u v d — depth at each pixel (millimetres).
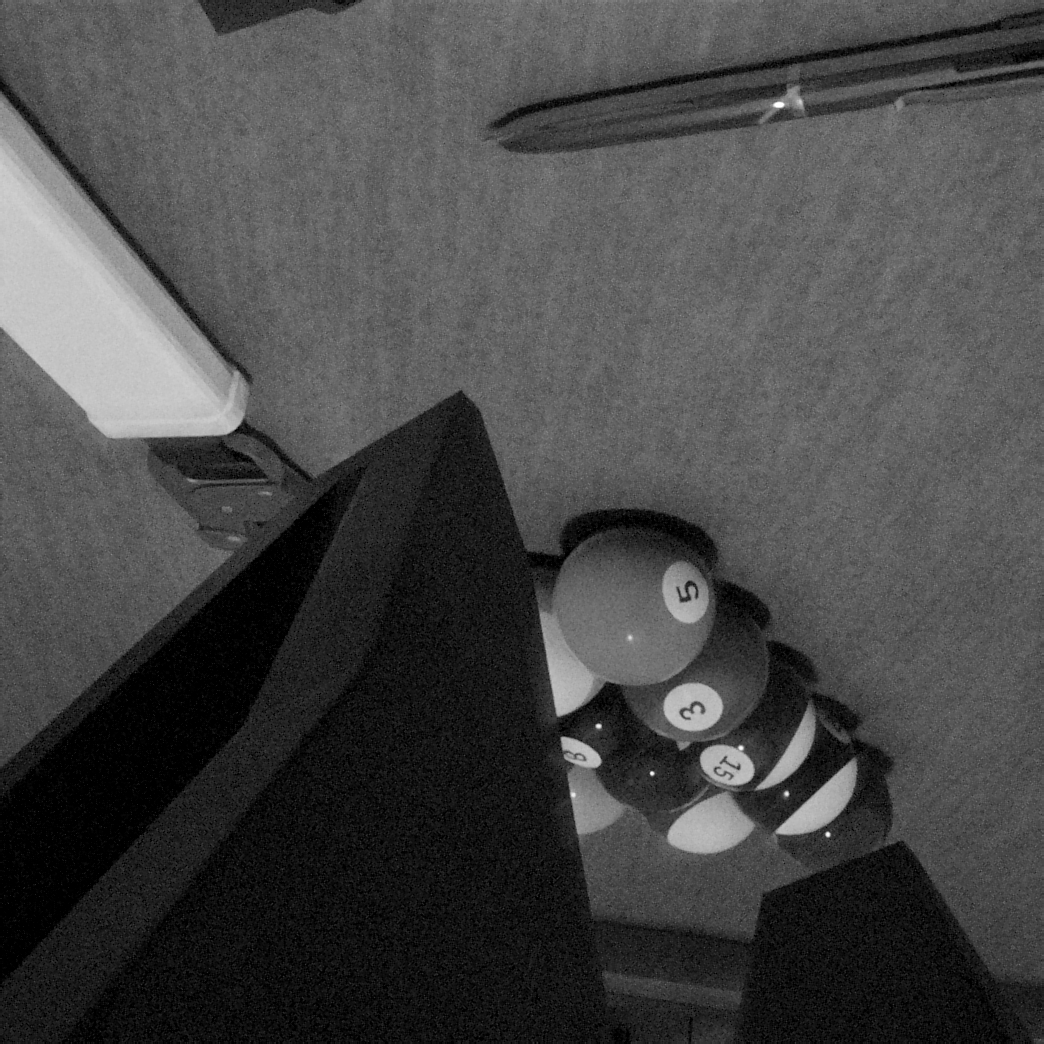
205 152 480
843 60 406
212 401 565
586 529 657
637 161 458
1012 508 598
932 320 504
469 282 519
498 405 582
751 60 418
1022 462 569
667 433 584
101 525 715
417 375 572
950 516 609
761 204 467
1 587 793
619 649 616
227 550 720
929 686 748
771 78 412
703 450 591
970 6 392
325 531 87
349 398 592
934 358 522
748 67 420
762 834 971
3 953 69
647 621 611
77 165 493
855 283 493
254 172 485
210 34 436
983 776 839
